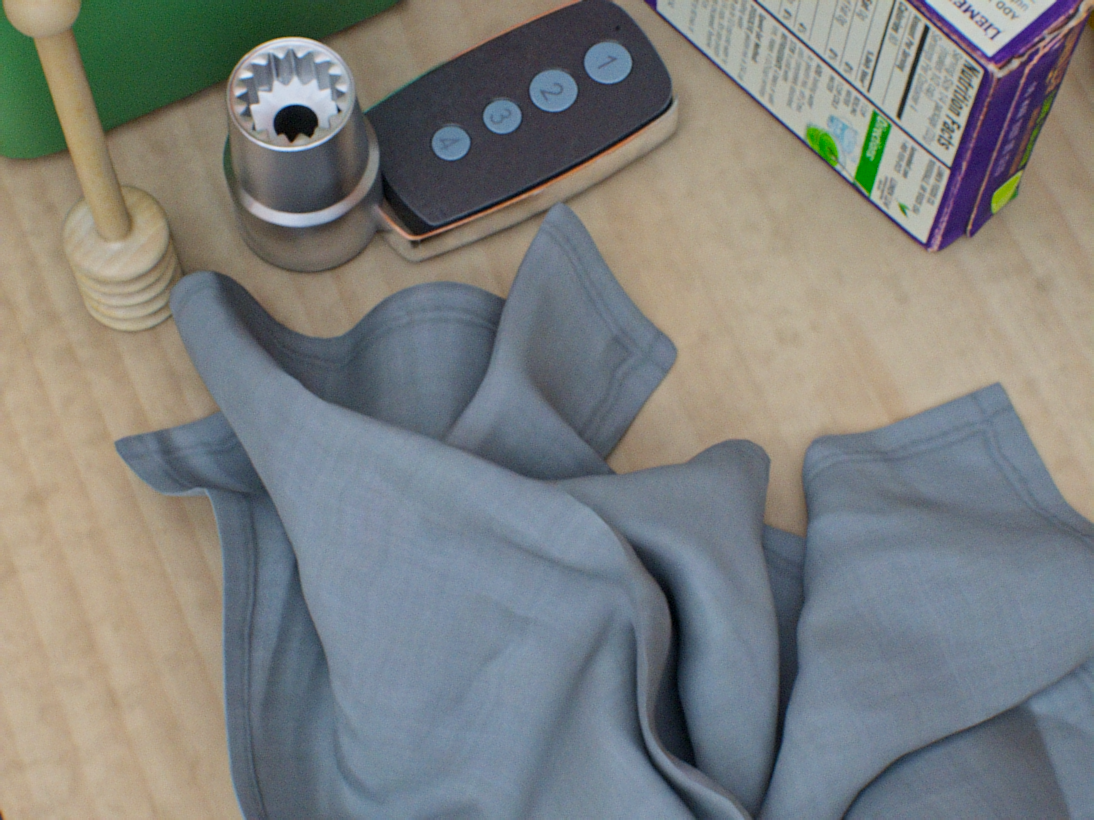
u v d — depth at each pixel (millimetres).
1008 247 491
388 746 433
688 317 485
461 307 470
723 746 424
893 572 441
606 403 472
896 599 439
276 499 427
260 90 464
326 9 494
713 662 421
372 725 430
